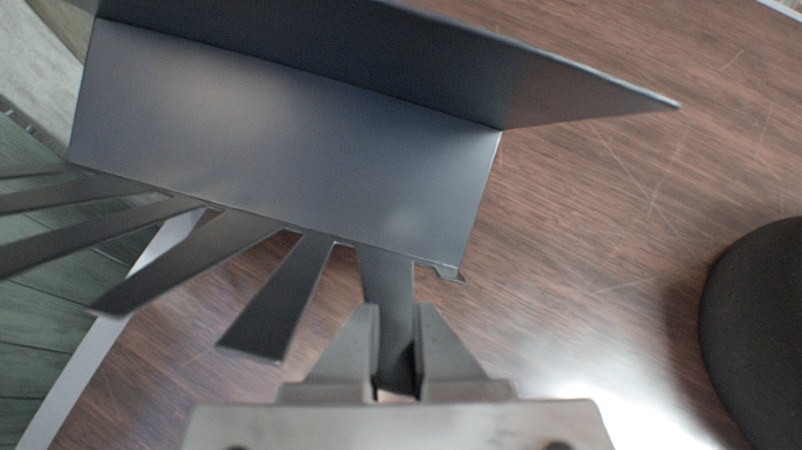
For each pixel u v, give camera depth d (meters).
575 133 0.370
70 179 0.641
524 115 0.173
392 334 0.137
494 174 0.357
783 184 0.352
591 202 0.347
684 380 0.296
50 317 0.708
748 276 0.275
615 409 0.291
